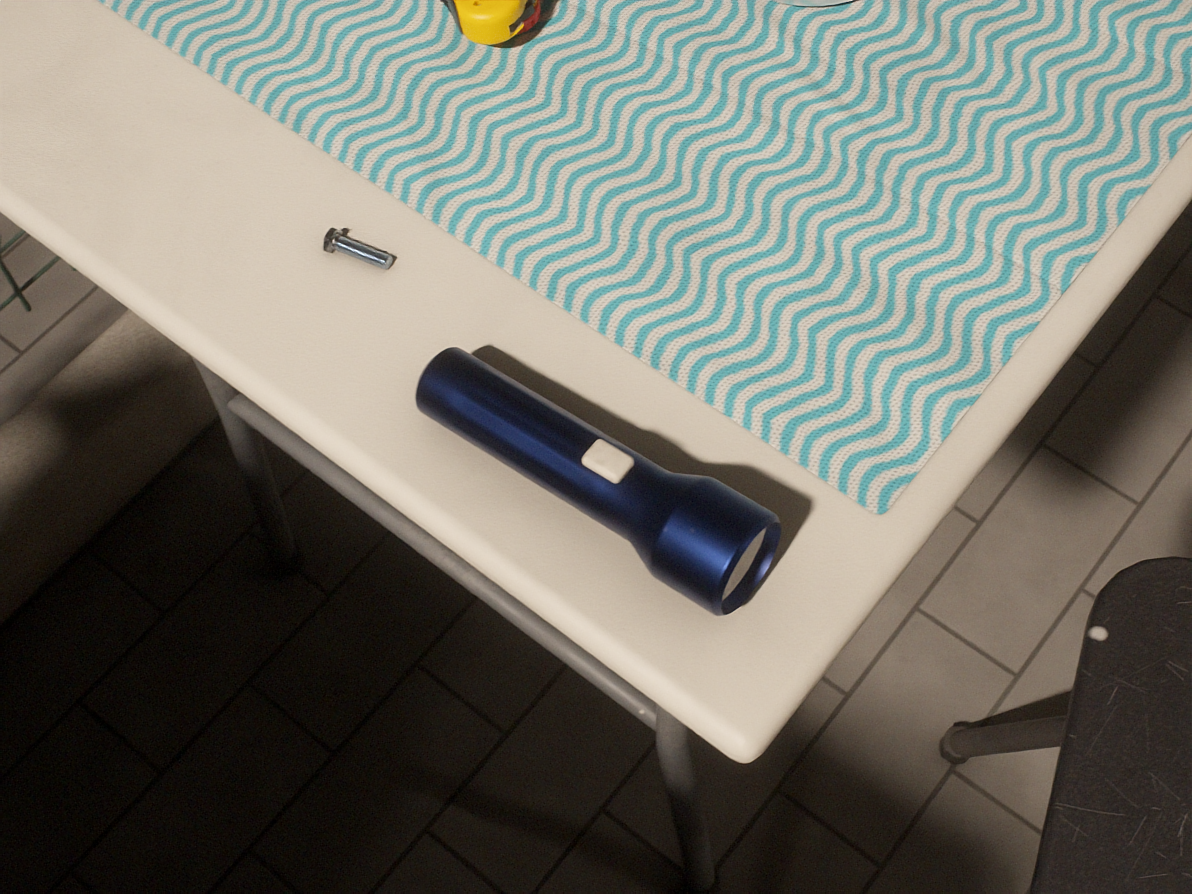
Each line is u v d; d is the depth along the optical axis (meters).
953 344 0.609
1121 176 0.644
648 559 0.540
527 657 1.344
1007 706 1.310
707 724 0.543
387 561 1.391
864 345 0.610
